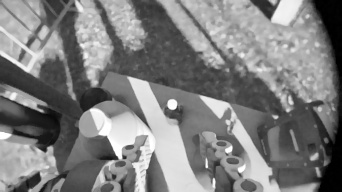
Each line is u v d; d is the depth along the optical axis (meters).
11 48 1.520
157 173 0.347
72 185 0.134
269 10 1.095
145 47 1.199
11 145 1.148
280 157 0.260
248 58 1.019
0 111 0.452
